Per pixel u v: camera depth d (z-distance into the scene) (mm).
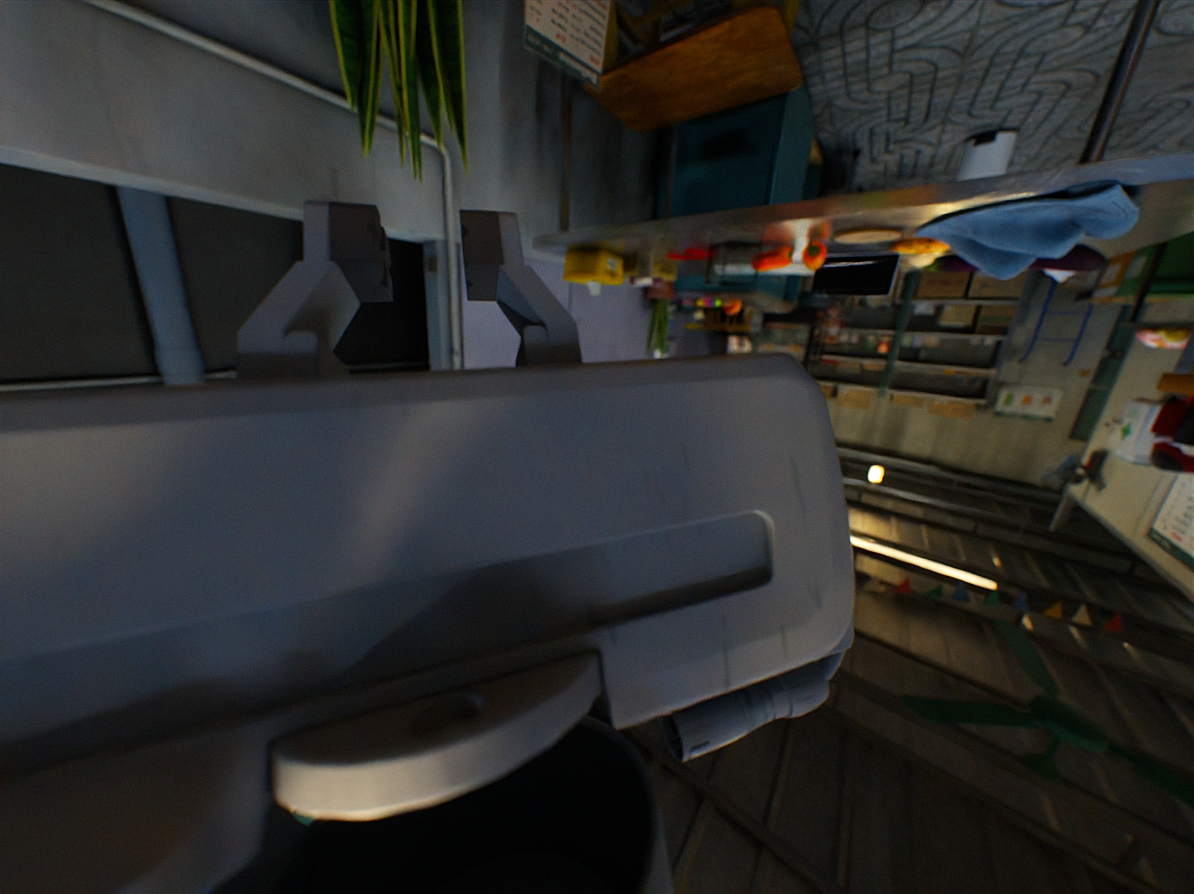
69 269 1009
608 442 80
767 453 90
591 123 1191
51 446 57
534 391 78
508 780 106
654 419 84
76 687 54
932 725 1755
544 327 93
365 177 732
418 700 62
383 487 67
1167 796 1766
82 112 475
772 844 1519
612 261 934
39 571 54
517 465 74
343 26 555
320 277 81
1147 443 2641
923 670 2359
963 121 1640
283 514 63
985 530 3944
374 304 1629
